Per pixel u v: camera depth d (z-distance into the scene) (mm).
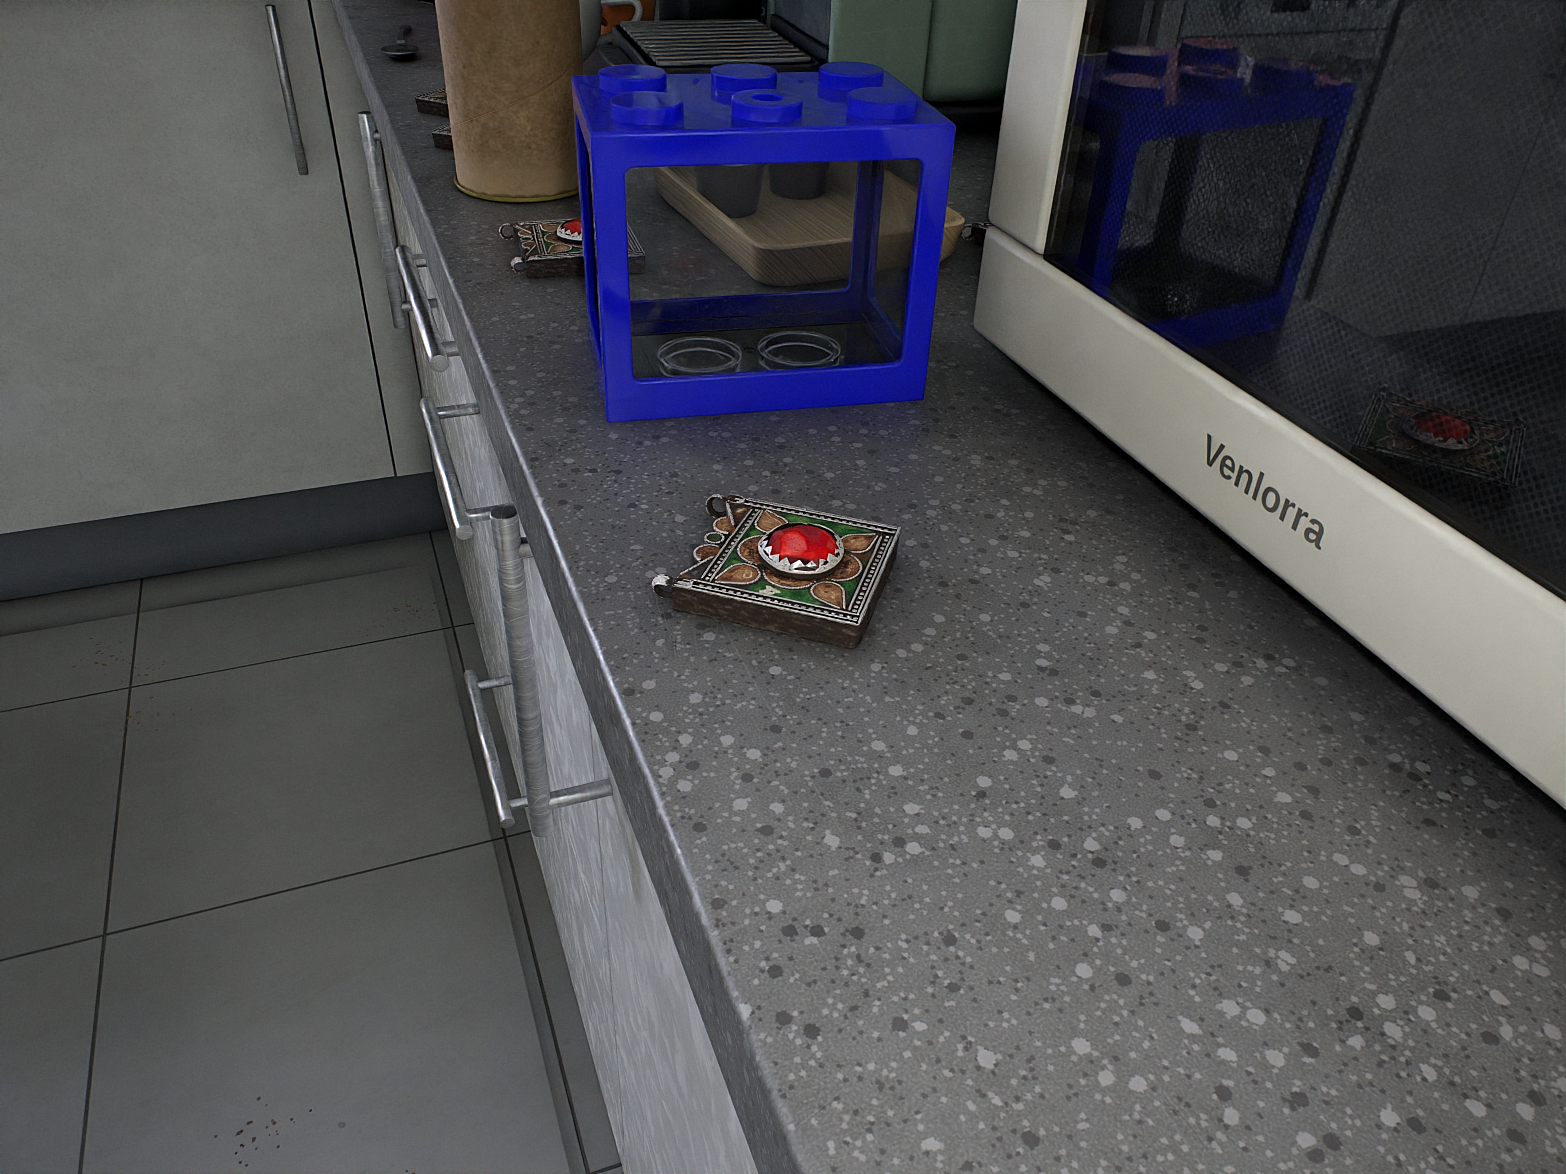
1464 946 245
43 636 1738
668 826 266
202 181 1520
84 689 1646
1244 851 265
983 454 411
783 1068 218
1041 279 410
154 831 1439
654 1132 716
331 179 1574
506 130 596
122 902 1351
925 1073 218
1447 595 275
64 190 1471
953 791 277
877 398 439
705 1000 257
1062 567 355
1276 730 298
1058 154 390
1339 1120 213
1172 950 242
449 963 1298
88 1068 1184
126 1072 1181
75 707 1615
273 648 1733
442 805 1490
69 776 1510
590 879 794
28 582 1799
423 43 927
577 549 355
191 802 1480
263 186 1549
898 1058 220
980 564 355
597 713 333
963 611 336
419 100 752
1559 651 251
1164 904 252
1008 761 286
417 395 1790
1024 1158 205
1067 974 237
